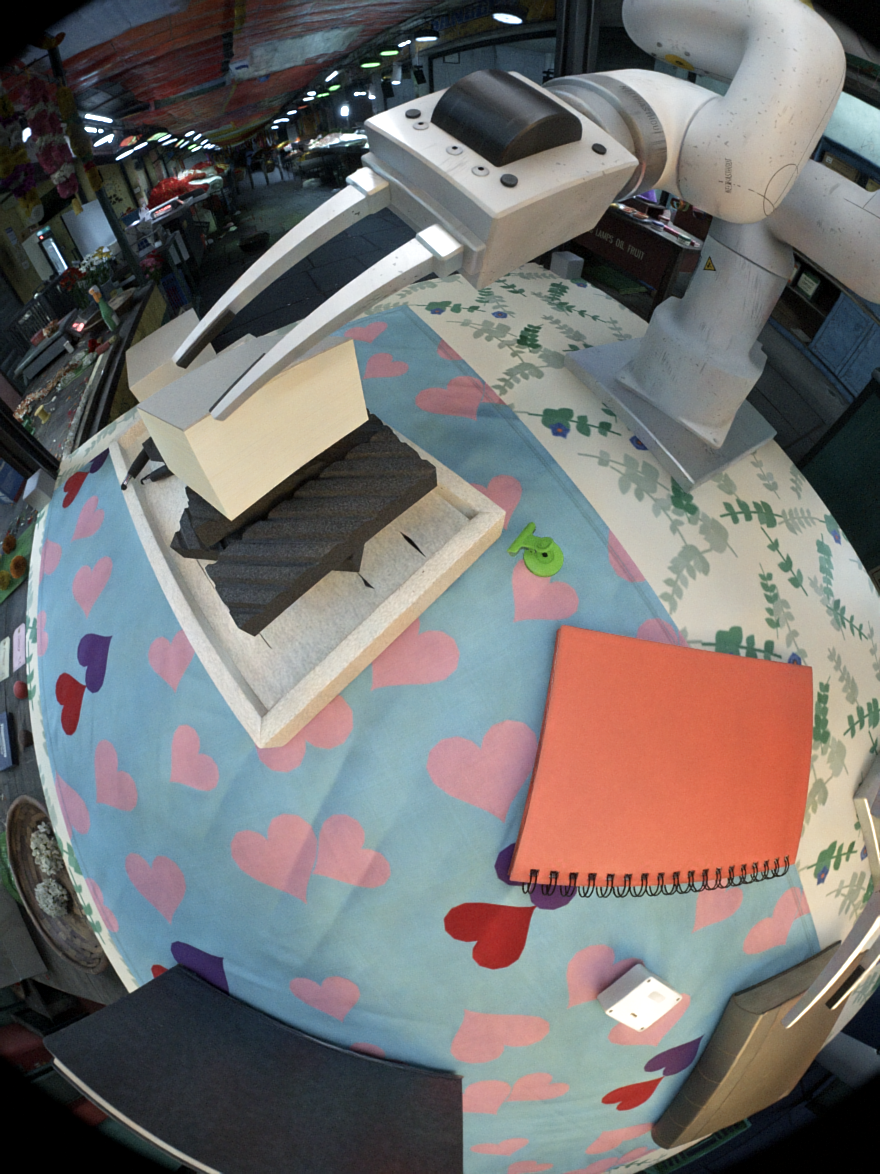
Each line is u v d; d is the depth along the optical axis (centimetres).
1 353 97.2
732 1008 8.9
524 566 27.1
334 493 21.6
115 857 16.7
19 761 32.5
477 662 24.3
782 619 24.5
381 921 16.9
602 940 15.6
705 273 20.4
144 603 26.2
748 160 6.2
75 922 20.8
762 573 26.4
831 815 16.5
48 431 69.3
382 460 22.3
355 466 22.2
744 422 31.7
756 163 6.1
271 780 20.9
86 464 34.2
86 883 14.7
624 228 128.2
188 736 21.9
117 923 13.5
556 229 11.8
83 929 20.6
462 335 39.3
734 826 17.0
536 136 7.0
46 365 95.6
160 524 27.7
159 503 28.7
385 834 19.7
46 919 17.5
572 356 34.9
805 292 172.2
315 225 10.5
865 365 148.8
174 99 129.8
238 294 11.1
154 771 20.5
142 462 28.2
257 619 18.9
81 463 34.6
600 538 27.9
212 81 131.2
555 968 14.8
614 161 8.1
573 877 17.2
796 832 15.7
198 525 19.7
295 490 22.9
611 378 33.5
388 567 25.5
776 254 14.5
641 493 29.7
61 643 24.4
